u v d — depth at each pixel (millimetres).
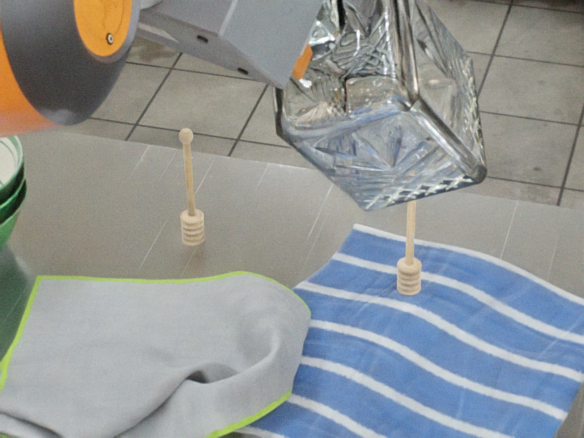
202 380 1315
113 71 703
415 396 1322
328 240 1486
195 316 1405
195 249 1480
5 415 1307
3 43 663
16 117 688
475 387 1329
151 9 835
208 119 3158
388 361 1356
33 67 669
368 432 1292
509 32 3380
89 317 1408
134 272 1457
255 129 3127
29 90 674
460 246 1474
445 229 1494
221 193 1546
